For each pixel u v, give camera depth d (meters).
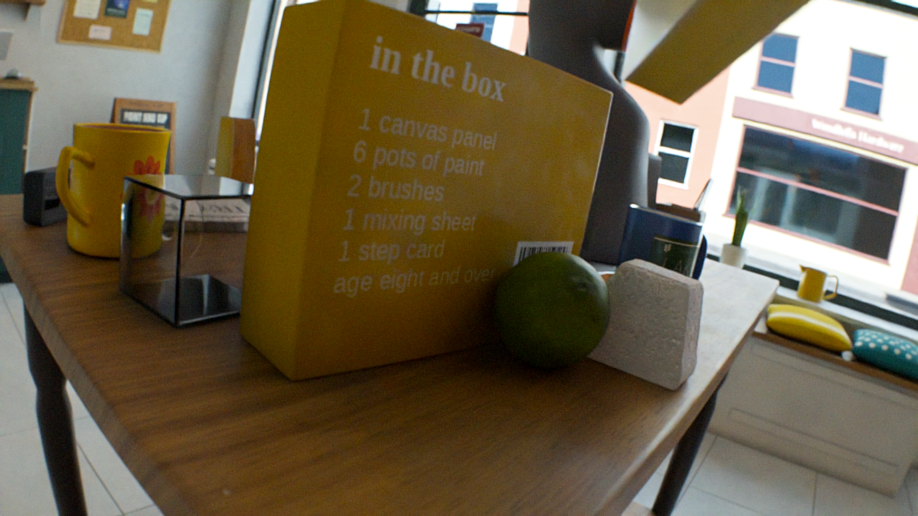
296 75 0.255
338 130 0.245
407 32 0.255
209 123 4.629
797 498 1.591
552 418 0.285
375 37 0.243
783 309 1.948
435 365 0.325
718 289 0.752
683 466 1.023
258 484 0.184
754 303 0.704
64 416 0.552
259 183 0.282
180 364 0.255
